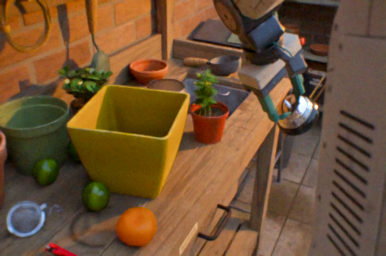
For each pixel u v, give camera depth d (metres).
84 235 0.687
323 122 0.241
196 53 1.425
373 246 0.186
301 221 1.987
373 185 0.185
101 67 1.060
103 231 0.697
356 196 0.201
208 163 0.887
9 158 0.882
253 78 0.630
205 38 1.632
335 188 0.224
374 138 0.183
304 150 2.569
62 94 1.024
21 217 0.661
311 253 0.261
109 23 1.187
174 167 0.871
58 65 1.037
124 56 1.235
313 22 2.796
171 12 1.386
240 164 1.064
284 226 1.957
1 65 0.876
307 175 2.330
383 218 0.179
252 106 1.144
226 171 0.863
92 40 1.046
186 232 0.714
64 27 1.021
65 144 0.846
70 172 0.847
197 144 0.956
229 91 1.300
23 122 0.876
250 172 2.343
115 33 1.221
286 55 0.596
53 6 0.922
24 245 0.663
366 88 0.189
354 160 0.201
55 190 0.790
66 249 0.659
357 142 0.198
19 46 0.811
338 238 0.222
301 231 1.929
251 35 0.597
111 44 1.217
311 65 2.767
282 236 1.896
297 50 0.665
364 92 0.190
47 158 0.790
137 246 0.668
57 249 0.641
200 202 0.771
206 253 1.513
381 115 0.177
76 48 1.083
